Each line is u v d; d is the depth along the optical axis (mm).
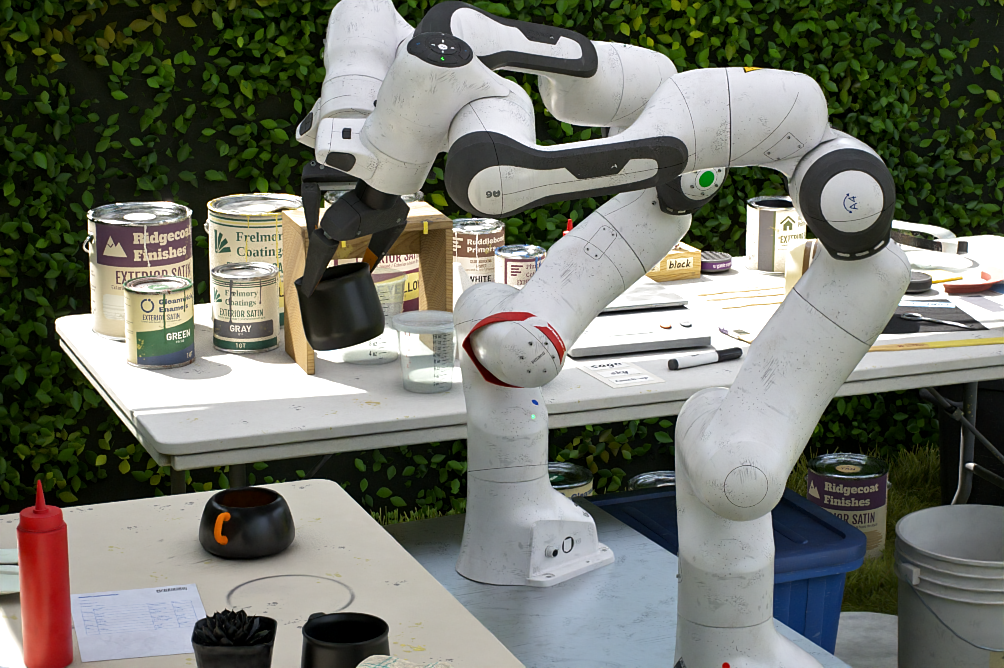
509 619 3207
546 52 3035
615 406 3678
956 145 5557
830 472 5104
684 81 2692
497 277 4153
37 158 4752
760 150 2689
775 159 2710
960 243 4489
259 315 3883
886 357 3883
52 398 4903
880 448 5657
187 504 3179
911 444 5686
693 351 3914
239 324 3879
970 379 3902
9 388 4892
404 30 3053
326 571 2941
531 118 2705
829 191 2636
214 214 4018
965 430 4601
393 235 2853
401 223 2832
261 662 2511
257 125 4949
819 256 2743
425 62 2640
